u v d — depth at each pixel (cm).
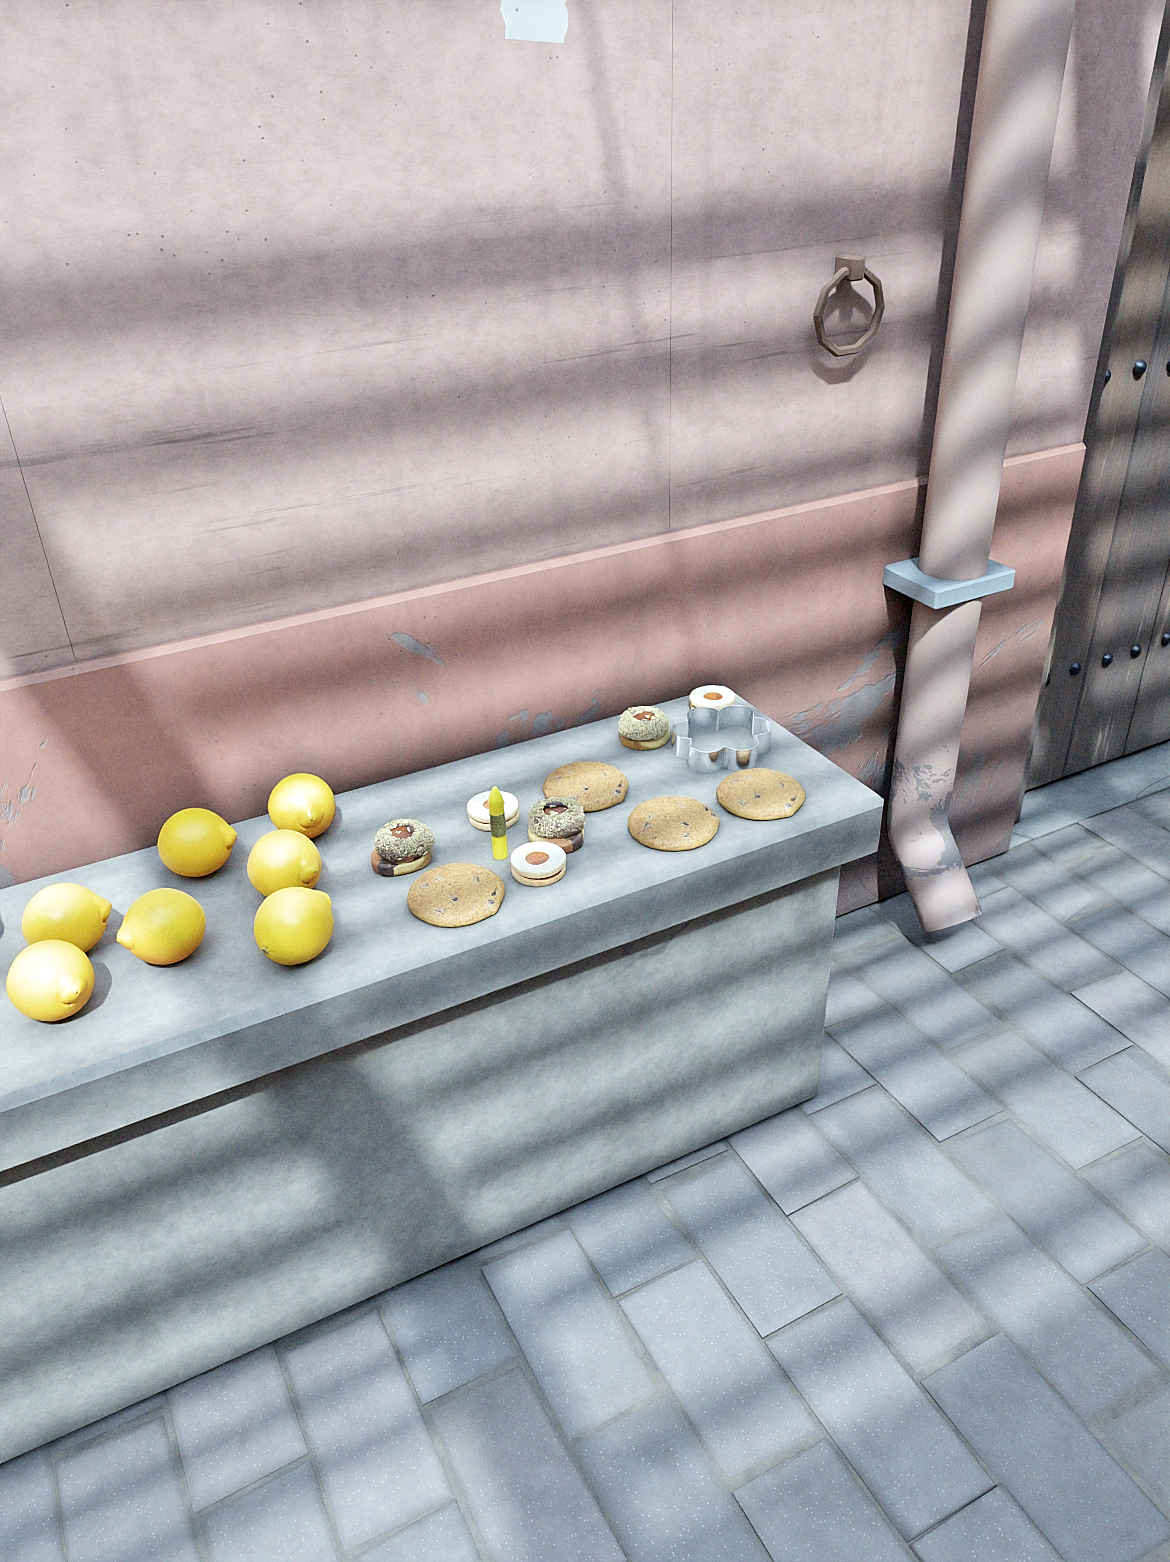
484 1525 100.4
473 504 113.5
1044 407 142.2
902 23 111.2
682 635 131.1
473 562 116.4
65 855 109.4
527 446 113.3
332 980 95.0
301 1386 111.4
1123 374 158.5
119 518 99.2
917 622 141.1
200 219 91.8
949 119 118.2
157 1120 95.9
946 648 140.1
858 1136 134.5
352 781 120.0
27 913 95.7
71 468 95.7
